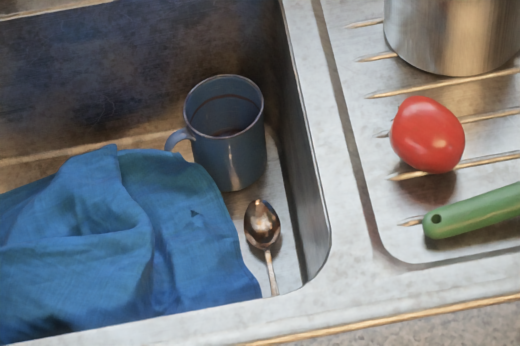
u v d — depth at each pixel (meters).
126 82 1.019
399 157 0.765
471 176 0.769
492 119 0.805
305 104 0.830
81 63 0.996
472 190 0.759
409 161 0.756
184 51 1.003
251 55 1.011
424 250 0.728
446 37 0.805
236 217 0.983
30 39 0.969
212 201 0.971
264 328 0.689
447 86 0.835
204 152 0.971
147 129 1.064
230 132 1.054
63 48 0.981
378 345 0.675
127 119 1.051
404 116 0.749
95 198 0.914
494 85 0.830
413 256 0.725
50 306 0.843
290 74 0.894
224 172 0.982
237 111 1.033
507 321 0.677
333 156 0.788
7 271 0.869
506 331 0.672
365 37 0.886
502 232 0.731
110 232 0.912
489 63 0.828
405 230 0.741
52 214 0.922
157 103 1.042
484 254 0.716
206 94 1.009
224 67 1.023
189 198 0.971
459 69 0.828
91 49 0.987
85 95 1.023
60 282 0.862
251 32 0.992
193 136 0.967
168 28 0.982
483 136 0.794
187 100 0.984
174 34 0.988
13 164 1.063
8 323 0.849
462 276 0.702
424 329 0.679
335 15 0.910
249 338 0.685
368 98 0.835
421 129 0.741
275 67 0.995
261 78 1.025
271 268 0.920
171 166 0.971
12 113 1.026
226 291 0.899
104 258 0.881
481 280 0.698
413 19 0.811
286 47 0.905
